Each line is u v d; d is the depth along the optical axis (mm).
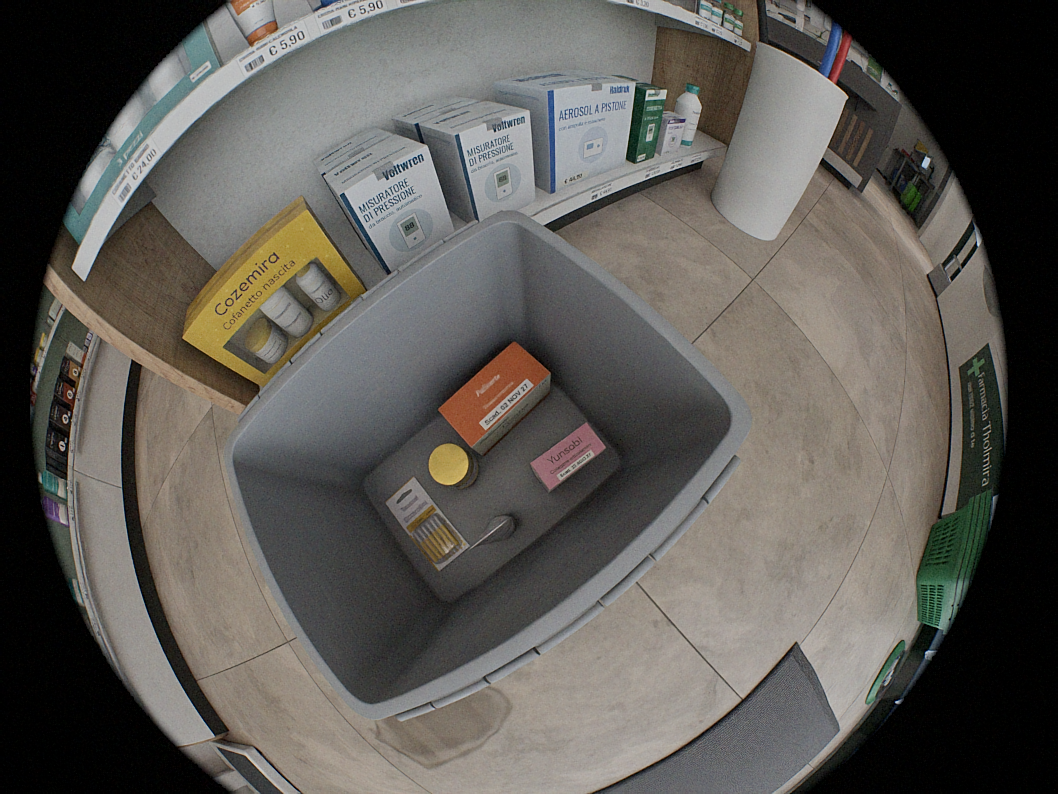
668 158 483
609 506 275
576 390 403
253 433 226
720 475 172
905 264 529
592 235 557
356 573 266
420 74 313
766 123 285
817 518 327
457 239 261
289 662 305
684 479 181
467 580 363
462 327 346
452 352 367
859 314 450
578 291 262
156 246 163
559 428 426
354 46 194
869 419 362
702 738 204
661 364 230
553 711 279
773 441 387
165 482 452
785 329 453
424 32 231
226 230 307
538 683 302
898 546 231
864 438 352
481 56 328
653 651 303
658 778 173
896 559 220
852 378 399
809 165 293
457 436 434
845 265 512
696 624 309
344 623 195
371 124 354
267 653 307
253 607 344
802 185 351
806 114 191
